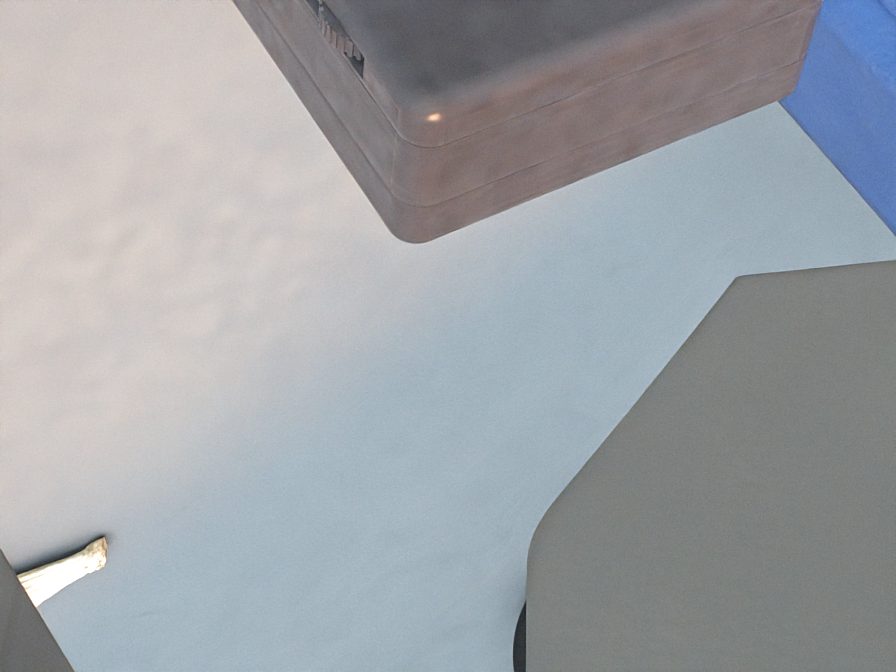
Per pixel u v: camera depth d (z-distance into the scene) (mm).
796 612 65
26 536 436
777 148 474
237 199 394
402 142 221
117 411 421
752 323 89
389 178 227
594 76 225
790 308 89
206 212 392
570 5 225
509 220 442
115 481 438
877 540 68
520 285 462
